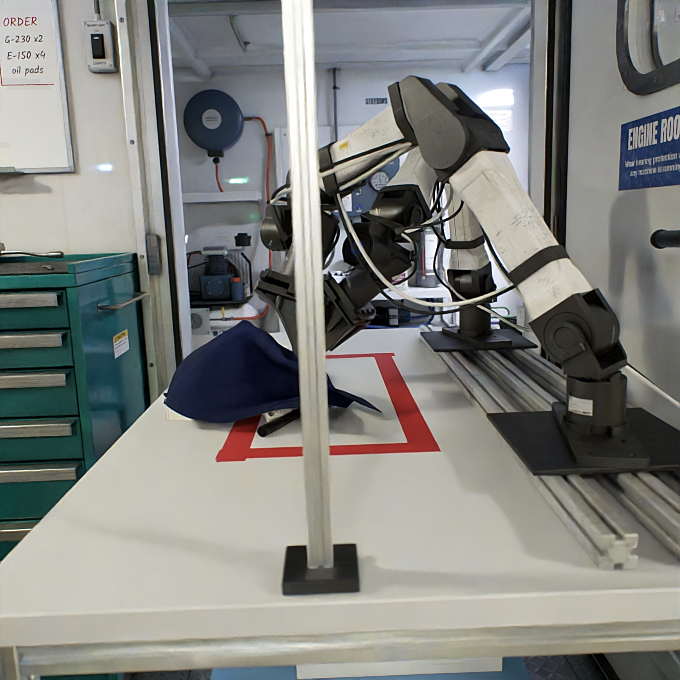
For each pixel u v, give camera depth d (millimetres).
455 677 1229
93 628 501
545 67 1676
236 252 3926
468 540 588
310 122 467
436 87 790
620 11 1311
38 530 637
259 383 999
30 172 1678
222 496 701
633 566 530
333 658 520
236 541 601
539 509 645
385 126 843
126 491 723
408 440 856
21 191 1698
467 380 1035
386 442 852
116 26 1633
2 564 574
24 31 1622
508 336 1358
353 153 886
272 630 504
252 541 600
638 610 505
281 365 956
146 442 884
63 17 1627
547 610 504
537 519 624
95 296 1388
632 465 644
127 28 1589
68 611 500
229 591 520
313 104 464
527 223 738
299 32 460
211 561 567
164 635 503
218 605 501
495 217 760
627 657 1408
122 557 579
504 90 4028
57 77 1643
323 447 510
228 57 3487
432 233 3969
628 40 1311
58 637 502
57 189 1699
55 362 1316
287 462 793
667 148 1165
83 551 592
